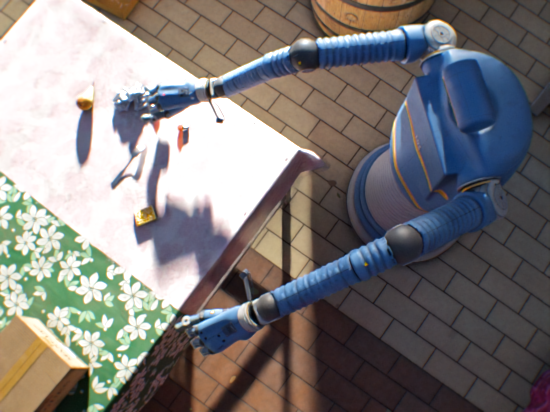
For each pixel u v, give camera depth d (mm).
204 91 2483
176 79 2687
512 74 2131
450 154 2163
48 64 2711
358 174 3239
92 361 2440
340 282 1838
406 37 2197
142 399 2762
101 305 2486
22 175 2605
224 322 2000
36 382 2209
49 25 2752
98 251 2532
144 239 2543
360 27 3210
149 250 2533
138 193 2583
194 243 2537
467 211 1974
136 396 2622
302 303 1888
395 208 2883
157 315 2477
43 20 2758
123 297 2492
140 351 2447
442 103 2167
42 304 2488
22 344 2239
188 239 2541
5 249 2536
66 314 2480
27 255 2531
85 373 2430
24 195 2585
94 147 2627
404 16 3113
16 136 2642
